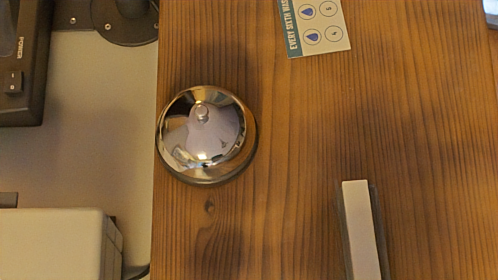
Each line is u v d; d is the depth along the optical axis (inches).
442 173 25.94
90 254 28.59
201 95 25.17
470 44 27.69
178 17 28.30
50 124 35.43
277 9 28.35
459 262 24.83
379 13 28.22
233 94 25.66
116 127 35.32
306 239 25.19
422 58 27.52
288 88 27.18
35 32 35.02
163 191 25.87
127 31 36.83
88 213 29.17
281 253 25.04
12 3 25.81
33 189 34.30
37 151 34.96
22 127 35.40
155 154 26.41
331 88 27.15
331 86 27.18
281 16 28.19
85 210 29.25
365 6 28.34
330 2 28.37
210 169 24.89
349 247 23.08
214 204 25.68
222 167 24.97
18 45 34.89
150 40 36.73
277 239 25.21
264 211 25.56
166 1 28.56
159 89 27.28
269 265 24.90
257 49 27.77
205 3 28.50
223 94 25.36
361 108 26.85
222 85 27.27
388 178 25.90
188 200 25.74
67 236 28.86
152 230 25.45
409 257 24.92
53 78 36.29
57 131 35.30
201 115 24.21
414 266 24.81
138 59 36.57
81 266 28.44
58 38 37.06
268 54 27.68
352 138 26.45
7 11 25.14
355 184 23.45
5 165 34.74
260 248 25.11
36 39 34.93
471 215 25.39
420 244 25.06
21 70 34.37
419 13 28.19
